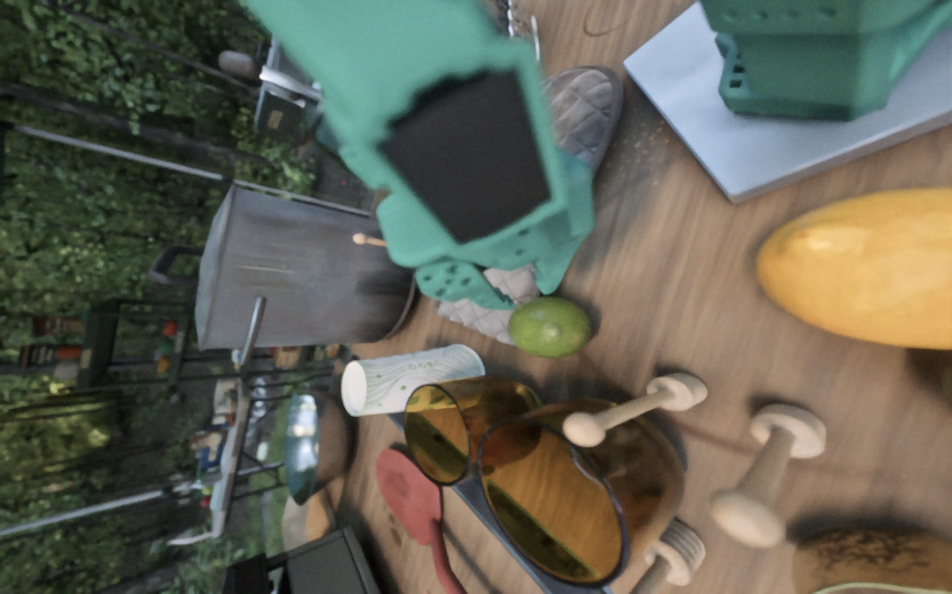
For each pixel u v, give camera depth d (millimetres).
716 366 157
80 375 1456
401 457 345
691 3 193
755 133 145
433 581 295
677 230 180
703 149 160
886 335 88
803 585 106
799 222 96
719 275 162
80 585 13399
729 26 92
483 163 50
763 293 148
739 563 140
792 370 137
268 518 3705
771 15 82
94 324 1445
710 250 166
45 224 5575
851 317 88
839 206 89
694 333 166
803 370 134
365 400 221
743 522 65
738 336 152
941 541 101
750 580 137
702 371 161
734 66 141
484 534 256
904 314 79
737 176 148
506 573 234
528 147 51
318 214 332
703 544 151
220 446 2097
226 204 272
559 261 129
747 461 143
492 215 61
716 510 69
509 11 267
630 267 198
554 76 239
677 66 177
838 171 135
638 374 184
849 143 122
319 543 367
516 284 236
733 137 151
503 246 88
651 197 194
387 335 393
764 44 96
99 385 1513
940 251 71
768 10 81
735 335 153
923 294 74
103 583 8106
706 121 161
